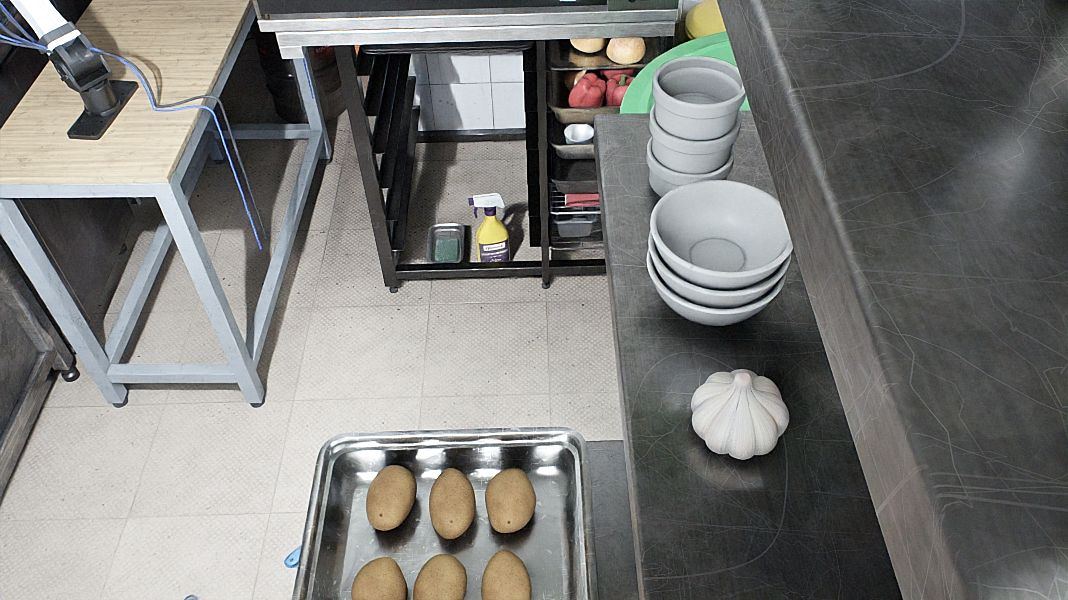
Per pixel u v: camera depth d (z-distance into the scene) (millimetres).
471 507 1039
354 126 2109
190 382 2201
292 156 2988
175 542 2023
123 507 2087
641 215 660
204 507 2083
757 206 574
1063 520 155
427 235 2710
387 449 1085
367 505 1040
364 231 2727
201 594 1937
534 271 2490
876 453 186
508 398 2284
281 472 2145
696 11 2530
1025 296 192
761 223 574
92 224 2321
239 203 2827
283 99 3034
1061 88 244
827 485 502
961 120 235
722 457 516
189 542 2023
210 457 2178
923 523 164
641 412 539
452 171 2919
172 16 2135
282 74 2956
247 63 3385
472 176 2899
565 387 2305
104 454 2189
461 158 2965
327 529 1026
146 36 2074
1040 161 223
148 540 2028
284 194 2853
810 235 227
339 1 1857
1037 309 189
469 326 2455
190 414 2267
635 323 588
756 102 279
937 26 267
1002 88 245
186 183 2680
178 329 2466
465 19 1894
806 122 236
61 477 2146
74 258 2226
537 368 2350
